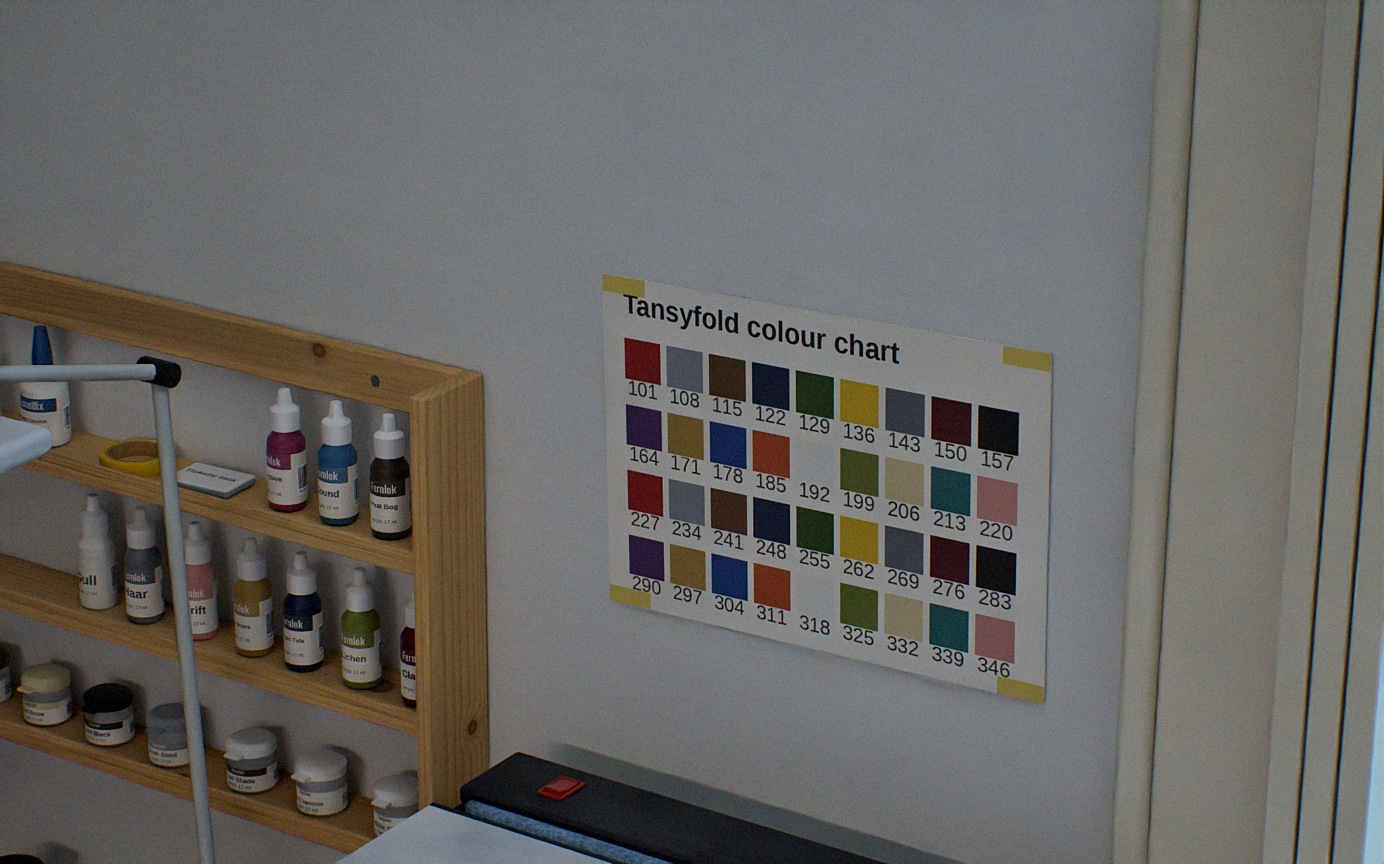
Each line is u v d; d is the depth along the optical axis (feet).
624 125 6.433
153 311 7.222
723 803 6.784
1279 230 5.671
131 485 7.191
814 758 6.620
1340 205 5.490
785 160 6.250
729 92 6.276
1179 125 5.694
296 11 6.807
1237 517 5.875
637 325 6.543
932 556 6.313
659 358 6.536
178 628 6.905
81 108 7.221
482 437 6.843
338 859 7.449
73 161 7.281
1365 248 5.487
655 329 6.521
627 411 6.618
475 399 6.796
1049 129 5.921
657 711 6.810
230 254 7.102
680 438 6.564
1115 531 6.084
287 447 6.994
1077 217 5.941
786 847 6.434
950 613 6.327
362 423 7.032
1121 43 5.794
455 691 6.942
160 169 7.144
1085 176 5.908
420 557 6.772
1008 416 6.129
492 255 6.706
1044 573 6.184
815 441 6.386
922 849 6.537
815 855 6.404
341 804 7.250
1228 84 5.645
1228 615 5.942
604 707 6.886
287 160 6.936
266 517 6.989
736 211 6.345
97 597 7.445
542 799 6.619
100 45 7.137
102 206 7.271
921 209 6.116
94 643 7.689
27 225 7.417
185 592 6.877
